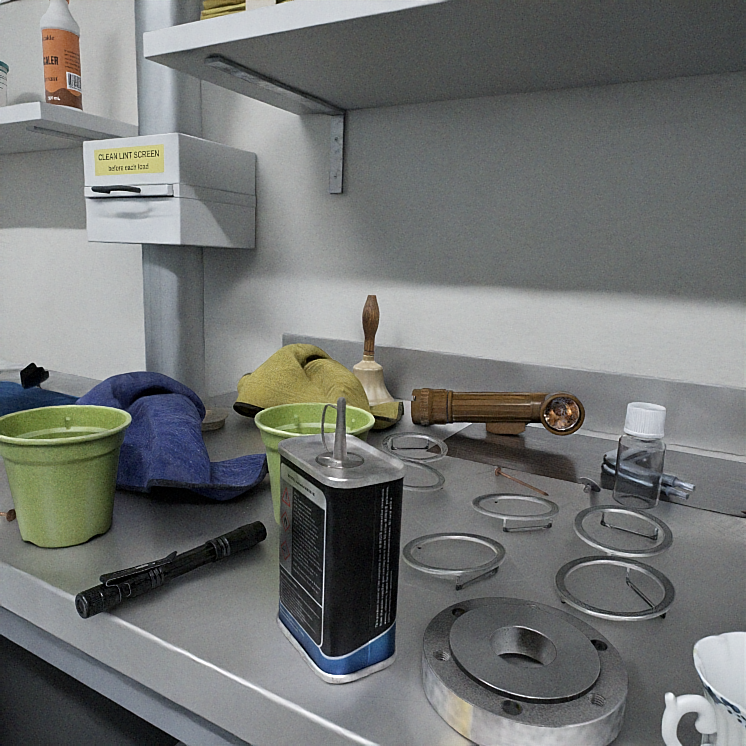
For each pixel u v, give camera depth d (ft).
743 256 2.275
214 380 3.748
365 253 3.085
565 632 1.036
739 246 2.277
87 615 1.119
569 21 1.811
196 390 3.435
